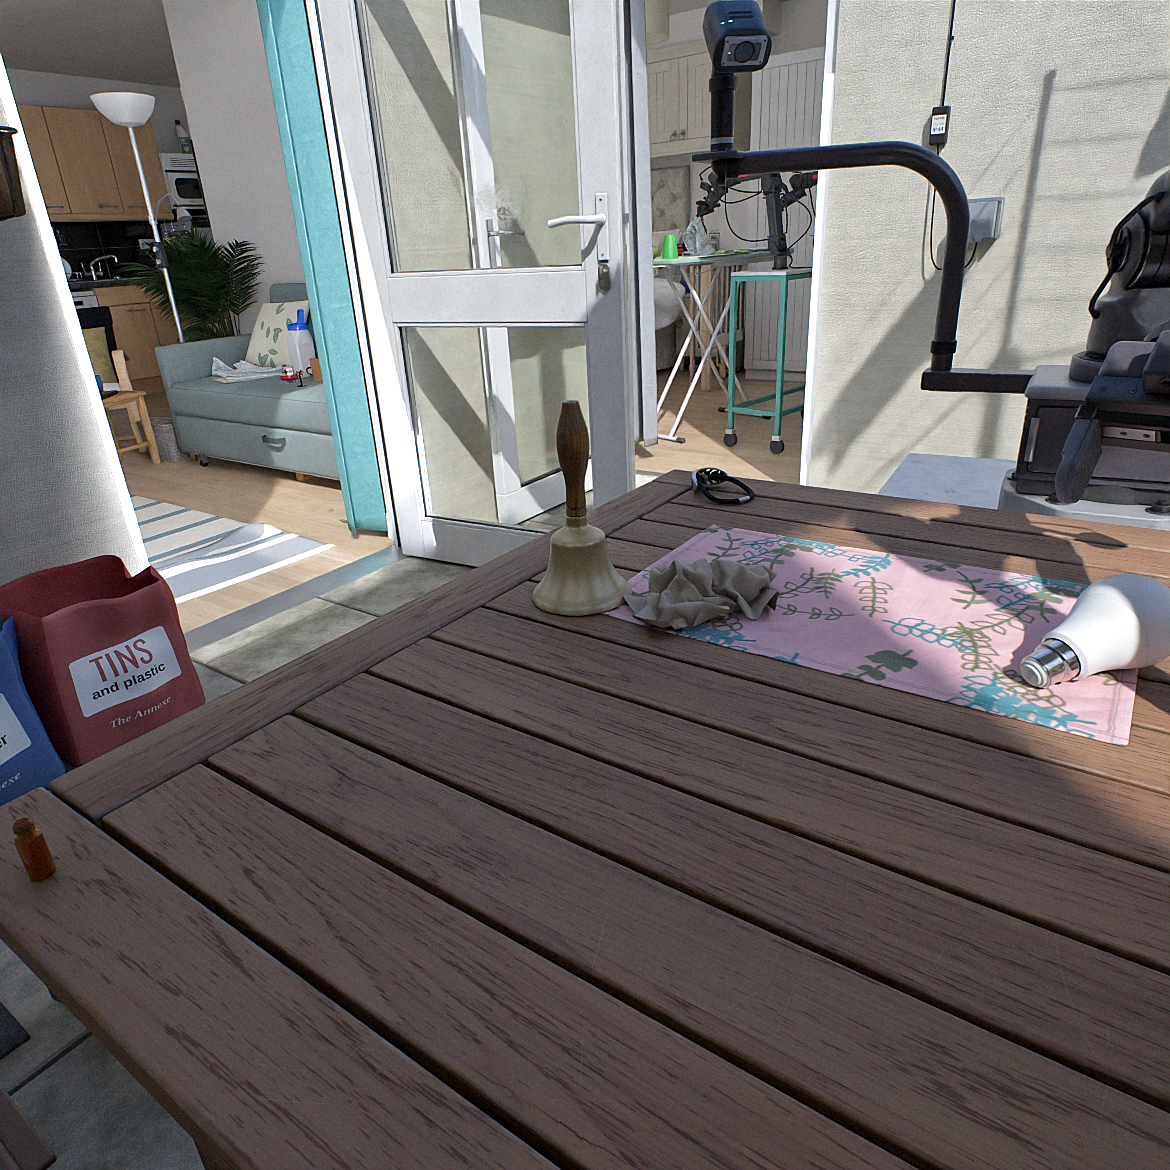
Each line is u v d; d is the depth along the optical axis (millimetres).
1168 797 397
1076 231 2398
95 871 388
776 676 525
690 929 338
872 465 3003
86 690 1716
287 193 4446
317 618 2405
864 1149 254
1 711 1588
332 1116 272
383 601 2496
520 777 440
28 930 356
